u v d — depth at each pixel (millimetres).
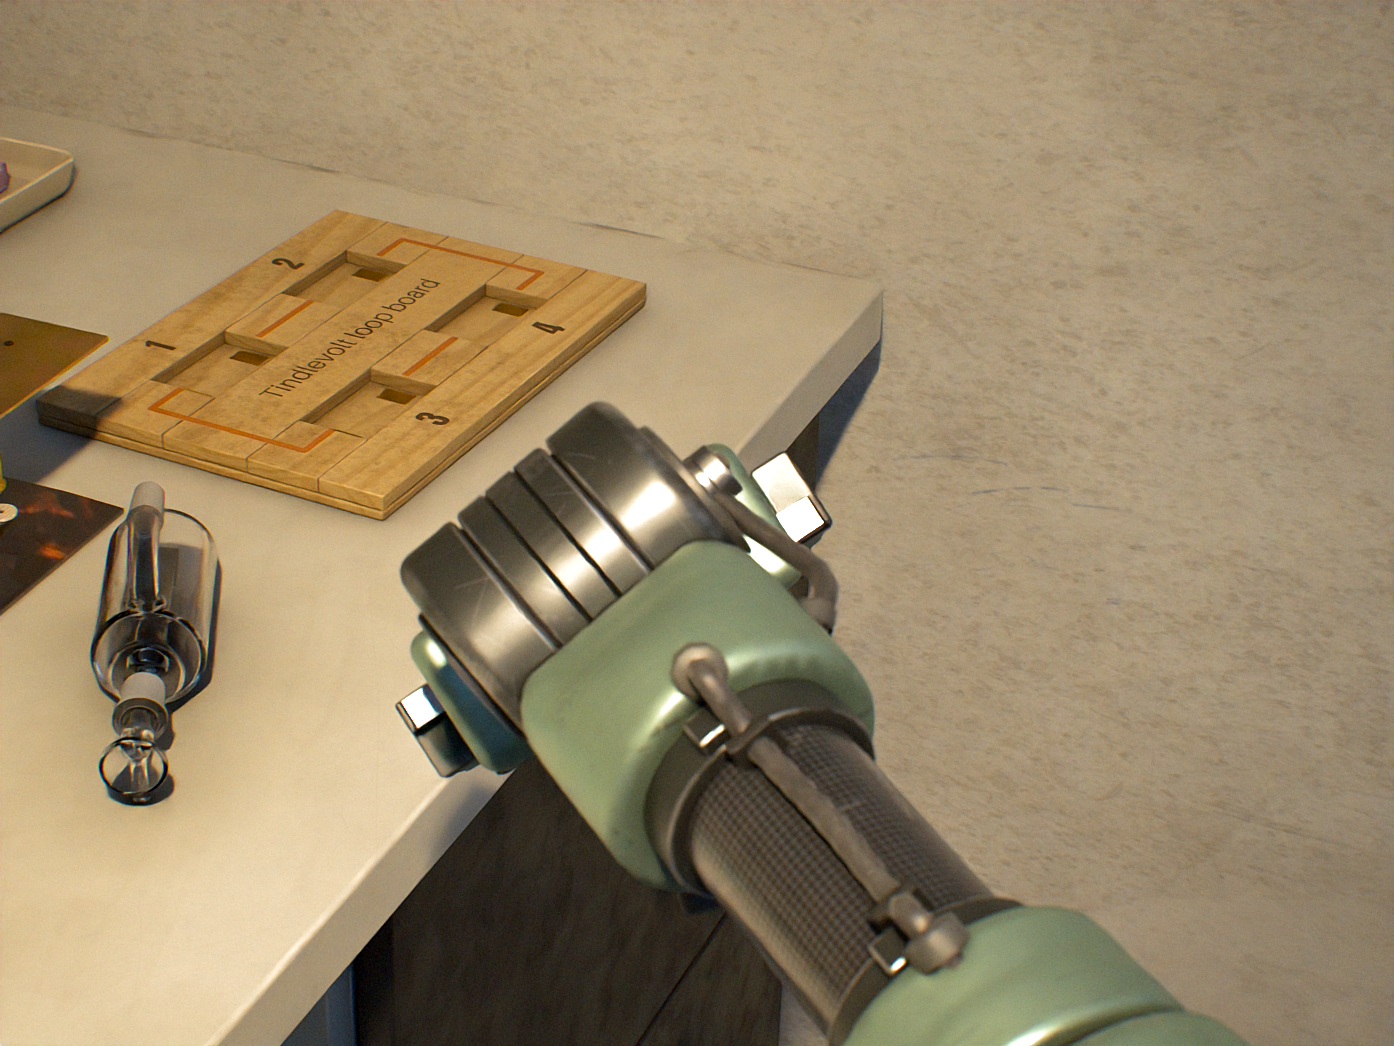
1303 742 1534
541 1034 1298
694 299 1423
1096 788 1604
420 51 1558
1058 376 1491
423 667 786
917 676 1618
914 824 584
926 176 1468
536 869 1241
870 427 1553
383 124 1591
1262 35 1360
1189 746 1565
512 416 1301
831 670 621
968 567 1569
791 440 1354
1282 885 1583
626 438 658
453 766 830
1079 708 1583
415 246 1435
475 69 1549
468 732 784
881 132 1467
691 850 606
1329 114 1364
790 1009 1777
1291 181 1388
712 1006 1561
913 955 531
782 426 1335
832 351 1386
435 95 1568
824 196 1498
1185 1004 1649
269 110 1618
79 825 1005
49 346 1145
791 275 1453
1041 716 1596
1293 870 1575
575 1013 1338
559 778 636
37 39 1662
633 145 1531
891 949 544
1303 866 1571
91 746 1050
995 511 1545
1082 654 1566
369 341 1335
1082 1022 519
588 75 1522
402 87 1574
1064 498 1524
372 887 995
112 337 1360
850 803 585
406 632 1129
